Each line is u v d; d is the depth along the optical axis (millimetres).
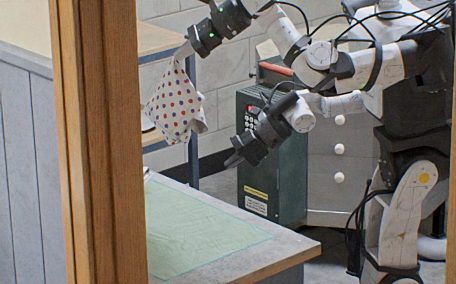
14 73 2788
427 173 3515
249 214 3604
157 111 3430
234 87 6106
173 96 3407
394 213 3539
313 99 3813
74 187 2693
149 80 5753
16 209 2928
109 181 2698
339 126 4947
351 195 5036
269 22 3290
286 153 4943
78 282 2776
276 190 4977
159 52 4941
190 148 5189
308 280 5125
